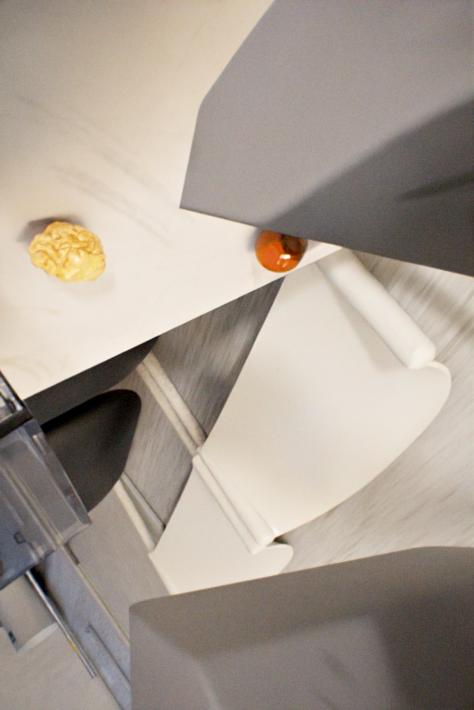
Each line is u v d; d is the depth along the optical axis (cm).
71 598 266.9
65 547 231.8
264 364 75.3
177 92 17.7
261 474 87.6
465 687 5.5
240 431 85.9
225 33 17.3
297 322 67.4
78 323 23.4
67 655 292.3
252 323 89.3
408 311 67.4
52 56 14.2
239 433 86.3
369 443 74.3
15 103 14.5
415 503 79.4
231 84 5.7
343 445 76.2
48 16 13.4
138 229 21.4
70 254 17.7
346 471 79.9
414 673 5.6
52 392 75.9
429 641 6.1
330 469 80.5
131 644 7.1
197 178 6.3
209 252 26.1
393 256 5.7
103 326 24.8
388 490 82.2
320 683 5.2
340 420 73.6
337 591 7.5
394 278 67.0
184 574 125.9
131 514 135.1
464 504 73.1
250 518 88.4
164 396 101.3
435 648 6.0
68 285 21.2
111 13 14.4
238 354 95.2
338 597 7.2
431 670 5.7
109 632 239.7
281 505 87.6
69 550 231.5
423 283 64.5
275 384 76.2
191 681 5.2
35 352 22.9
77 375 76.9
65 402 81.4
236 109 5.5
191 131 19.4
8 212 16.8
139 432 136.5
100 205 19.2
